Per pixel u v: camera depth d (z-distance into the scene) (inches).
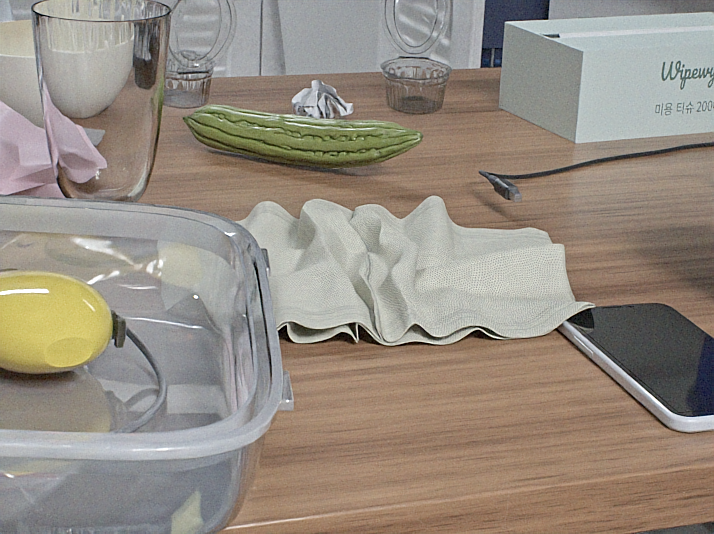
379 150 45.42
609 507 29.27
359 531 27.61
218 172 46.44
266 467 28.82
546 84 52.50
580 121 51.13
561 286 37.84
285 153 46.68
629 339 34.46
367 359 33.75
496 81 59.30
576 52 50.71
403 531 27.92
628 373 32.71
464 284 37.52
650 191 46.53
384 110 54.35
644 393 31.94
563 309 35.69
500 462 29.42
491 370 33.48
